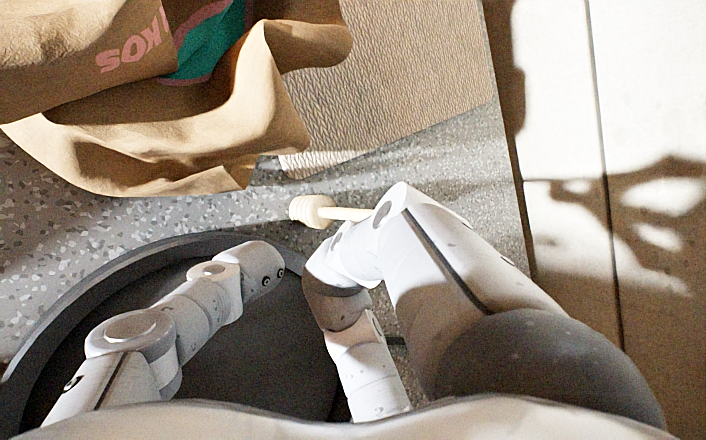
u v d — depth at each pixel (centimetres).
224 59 16.7
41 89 12.0
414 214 6.6
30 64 11.3
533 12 31.7
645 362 36.8
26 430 14.8
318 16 19.2
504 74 35.8
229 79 16.4
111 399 6.4
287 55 17.7
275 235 22.2
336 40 17.7
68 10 11.8
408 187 7.6
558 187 36.3
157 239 18.4
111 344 7.8
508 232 37.3
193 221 19.4
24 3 13.7
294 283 21.4
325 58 18.1
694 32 24.8
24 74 11.4
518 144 37.7
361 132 25.0
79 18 11.7
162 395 8.4
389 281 5.9
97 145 15.1
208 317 10.1
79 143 14.6
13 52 11.0
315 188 23.7
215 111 16.4
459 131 31.8
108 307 16.1
